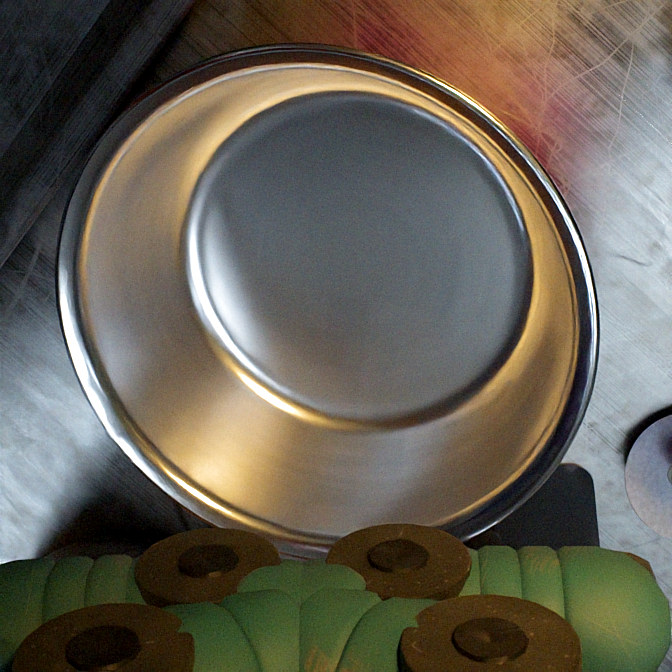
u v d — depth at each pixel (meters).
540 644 0.124
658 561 0.358
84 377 0.320
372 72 0.272
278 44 0.274
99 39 0.330
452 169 0.319
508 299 0.330
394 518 0.325
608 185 0.319
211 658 0.126
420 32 0.315
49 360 0.380
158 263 0.339
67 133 0.325
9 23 0.336
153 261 0.338
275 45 0.274
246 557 0.143
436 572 0.138
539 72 0.312
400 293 0.336
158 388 0.337
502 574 0.139
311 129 0.324
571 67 0.310
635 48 0.304
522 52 0.311
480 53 0.313
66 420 0.388
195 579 0.139
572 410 0.292
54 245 0.364
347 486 0.340
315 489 0.339
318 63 0.274
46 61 0.338
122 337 0.330
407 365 0.344
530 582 0.138
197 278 0.348
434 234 0.327
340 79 0.313
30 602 0.138
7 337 0.381
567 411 0.293
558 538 0.362
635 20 0.302
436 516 0.318
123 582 0.140
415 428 0.348
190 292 0.349
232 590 0.136
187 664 0.123
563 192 0.322
